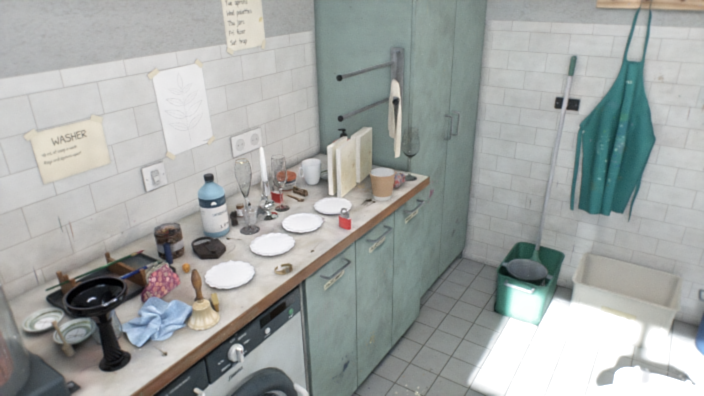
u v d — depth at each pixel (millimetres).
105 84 1514
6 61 1280
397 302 2275
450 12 2269
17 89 1315
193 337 1255
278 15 2072
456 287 2993
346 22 2182
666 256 2605
